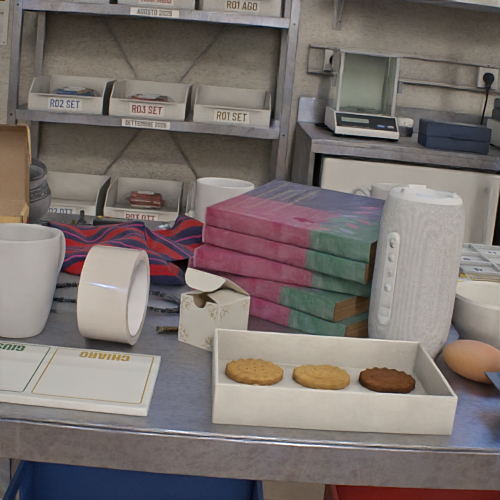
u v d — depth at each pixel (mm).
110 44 3030
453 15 3041
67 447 679
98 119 2698
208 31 3031
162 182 3117
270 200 1040
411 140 2801
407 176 2577
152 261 1078
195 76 3066
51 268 837
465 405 778
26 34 3011
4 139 1173
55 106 2701
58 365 765
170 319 949
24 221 1163
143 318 890
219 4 2645
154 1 2637
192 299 866
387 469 692
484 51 3073
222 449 683
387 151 2544
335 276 940
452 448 690
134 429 677
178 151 3126
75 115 2693
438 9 3034
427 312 847
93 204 3065
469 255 1384
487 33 3058
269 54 3056
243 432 686
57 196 3116
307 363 835
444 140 2606
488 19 3046
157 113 2717
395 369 824
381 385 781
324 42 3052
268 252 970
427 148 2592
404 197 839
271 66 3066
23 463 1397
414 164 2634
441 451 690
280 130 2724
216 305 849
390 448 689
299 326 947
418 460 691
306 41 3049
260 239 974
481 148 2611
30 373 739
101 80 3027
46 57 3033
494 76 3044
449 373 858
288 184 1098
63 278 1050
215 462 686
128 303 894
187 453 683
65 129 3094
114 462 683
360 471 691
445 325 864
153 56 3045
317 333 933
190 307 869
